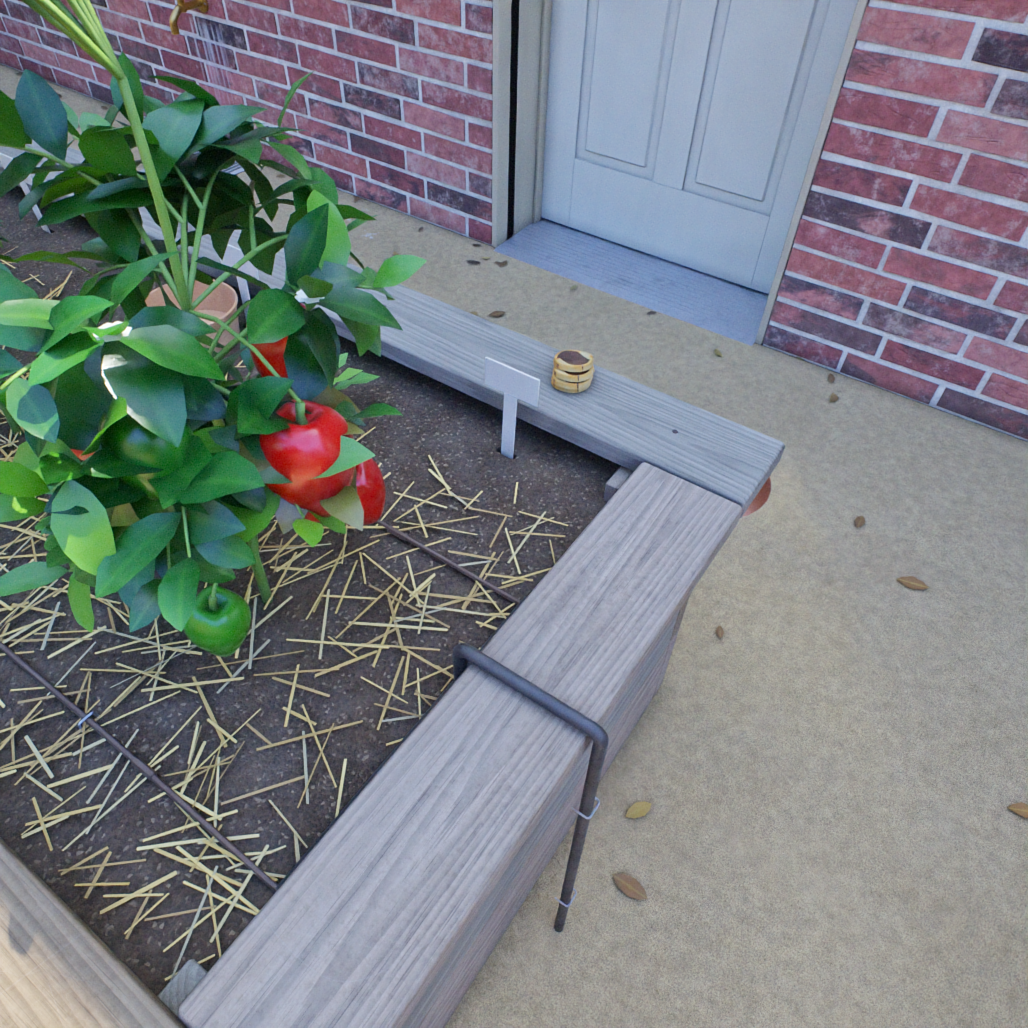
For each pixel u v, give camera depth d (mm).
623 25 2153
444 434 1116
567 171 2524
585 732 718
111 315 504
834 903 1194
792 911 1185
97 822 730
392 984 585
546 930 1159
